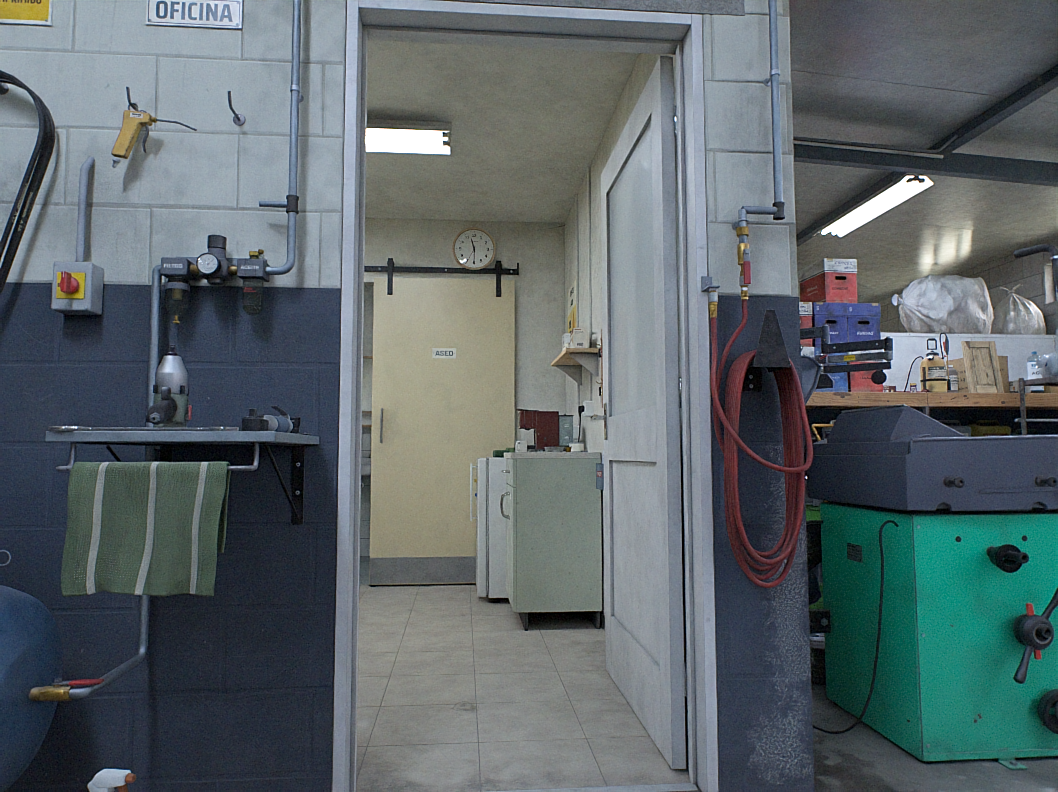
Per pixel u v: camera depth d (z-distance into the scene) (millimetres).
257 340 1769
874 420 2224
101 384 1729
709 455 1845
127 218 1765
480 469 4117
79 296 1677
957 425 5539
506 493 3754
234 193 1793
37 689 1390
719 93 1924
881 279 7855
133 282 1756
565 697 2519
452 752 2058
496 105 3276
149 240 1768
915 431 2101
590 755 2036
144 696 1683
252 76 1819
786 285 1899
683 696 1944
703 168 1903
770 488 1850
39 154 1699
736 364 1816
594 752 2056
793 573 1840
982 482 1998
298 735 1706
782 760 1801
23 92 1767
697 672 1857
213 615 1710
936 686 1982
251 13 1831
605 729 2227
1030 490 2005
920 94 4110
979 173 4619
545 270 4916
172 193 1779
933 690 1981
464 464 4719
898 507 2017
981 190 5346
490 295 4821
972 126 4327
